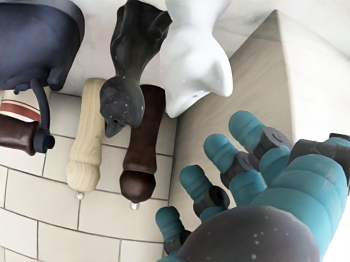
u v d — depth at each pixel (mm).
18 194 306
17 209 298
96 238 331
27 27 141
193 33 93
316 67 148
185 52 92
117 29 167
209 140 111
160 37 166
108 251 330
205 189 109
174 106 108
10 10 133
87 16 188
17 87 164
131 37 157
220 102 243
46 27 150
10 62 146
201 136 284
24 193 310
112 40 166
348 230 122
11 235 281
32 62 157
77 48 211
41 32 149
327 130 134
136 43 159
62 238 313
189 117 352
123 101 142
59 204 326
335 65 161
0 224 278
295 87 133
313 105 135
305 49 149
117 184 364
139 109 145
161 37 168
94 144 298
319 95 140
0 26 129
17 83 166
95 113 306
